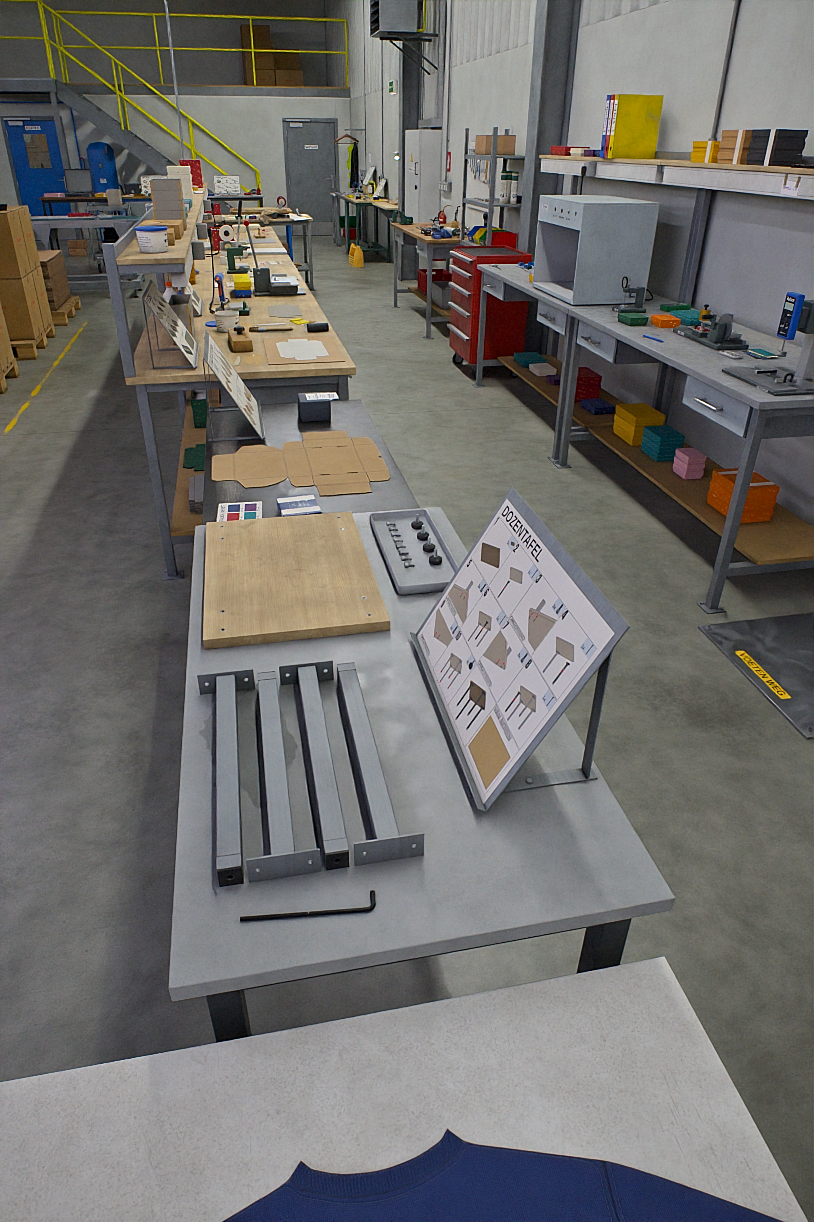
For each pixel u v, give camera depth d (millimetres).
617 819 1041
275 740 1125
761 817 2244
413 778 1105
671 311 3975
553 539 1126
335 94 14620
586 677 955
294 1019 1716
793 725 2595
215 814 1043
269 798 1023
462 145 8203
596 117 5237
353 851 991
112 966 1822
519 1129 801
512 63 6603
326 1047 874
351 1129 800
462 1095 830
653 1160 776
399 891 938
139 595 3307
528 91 6329
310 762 1121
